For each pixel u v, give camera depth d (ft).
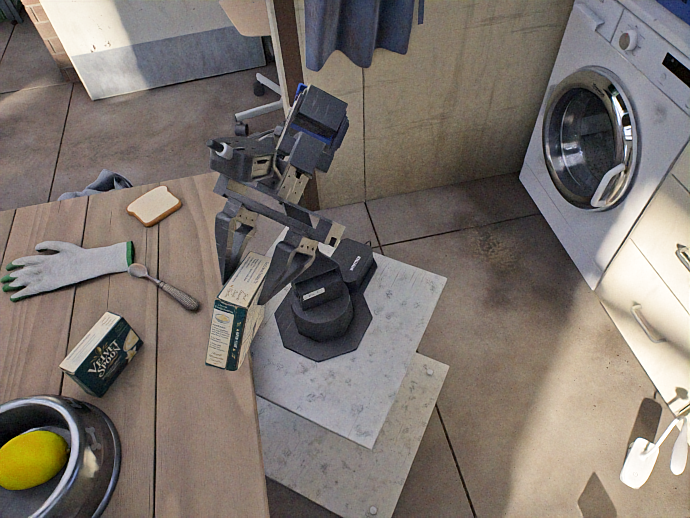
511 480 4.466
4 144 7.870
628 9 4.219
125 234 3.272
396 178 6.515
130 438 2.429
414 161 6.348
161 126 7.976
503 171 6.881
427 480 4.498
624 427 4.710
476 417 4.834
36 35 10.060
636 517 4.240
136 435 2.437
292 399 3.186
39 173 7.394
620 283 4.727
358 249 3.705
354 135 5.803
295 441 4.729
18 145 7.838
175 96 8.485
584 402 4.877
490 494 4.403
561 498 4.357
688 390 4.133
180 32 8.019
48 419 2.415
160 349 2.726
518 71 5.615
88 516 2.160
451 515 4.313
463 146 6.336
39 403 2.291
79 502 2.099
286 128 1.604
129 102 8.436
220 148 1.317
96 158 7.551
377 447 4.660
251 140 1.486
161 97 8.485
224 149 1.328
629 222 4.754
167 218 3.344
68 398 2.381
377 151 6.075
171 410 2.507
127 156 7.547
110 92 8.428
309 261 1.716
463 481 4.493
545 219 6.376
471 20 4.996
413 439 4.691
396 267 3.804
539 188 6.296
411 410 4.865
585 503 4.324
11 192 7.161
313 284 3.179
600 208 4.989
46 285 2.981
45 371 2.675
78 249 3.126
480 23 5.044
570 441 4.653
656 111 4.147
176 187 3.530
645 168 4.403
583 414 4.804
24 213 3.436
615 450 4.585
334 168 6.134
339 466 4.570
